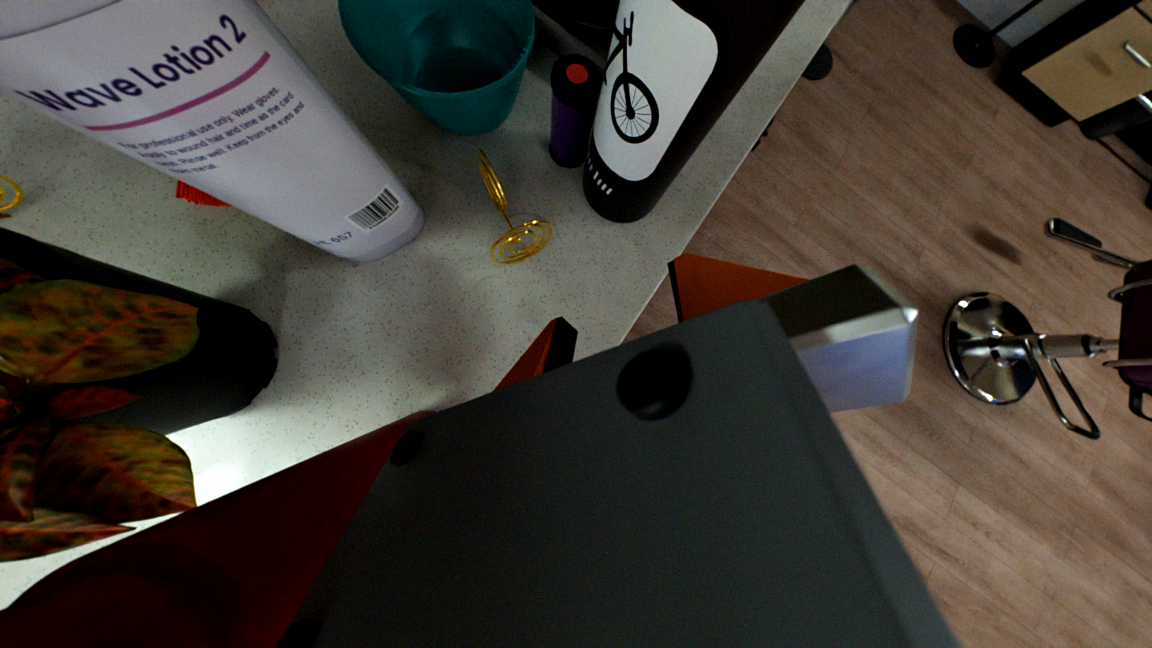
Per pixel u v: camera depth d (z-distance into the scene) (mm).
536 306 230
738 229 1273
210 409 165
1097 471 1394
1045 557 1299
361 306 212
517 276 231
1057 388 1418
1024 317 1400
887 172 1424
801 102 1400
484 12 220
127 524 180
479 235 230
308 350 204
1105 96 1418
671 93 123
